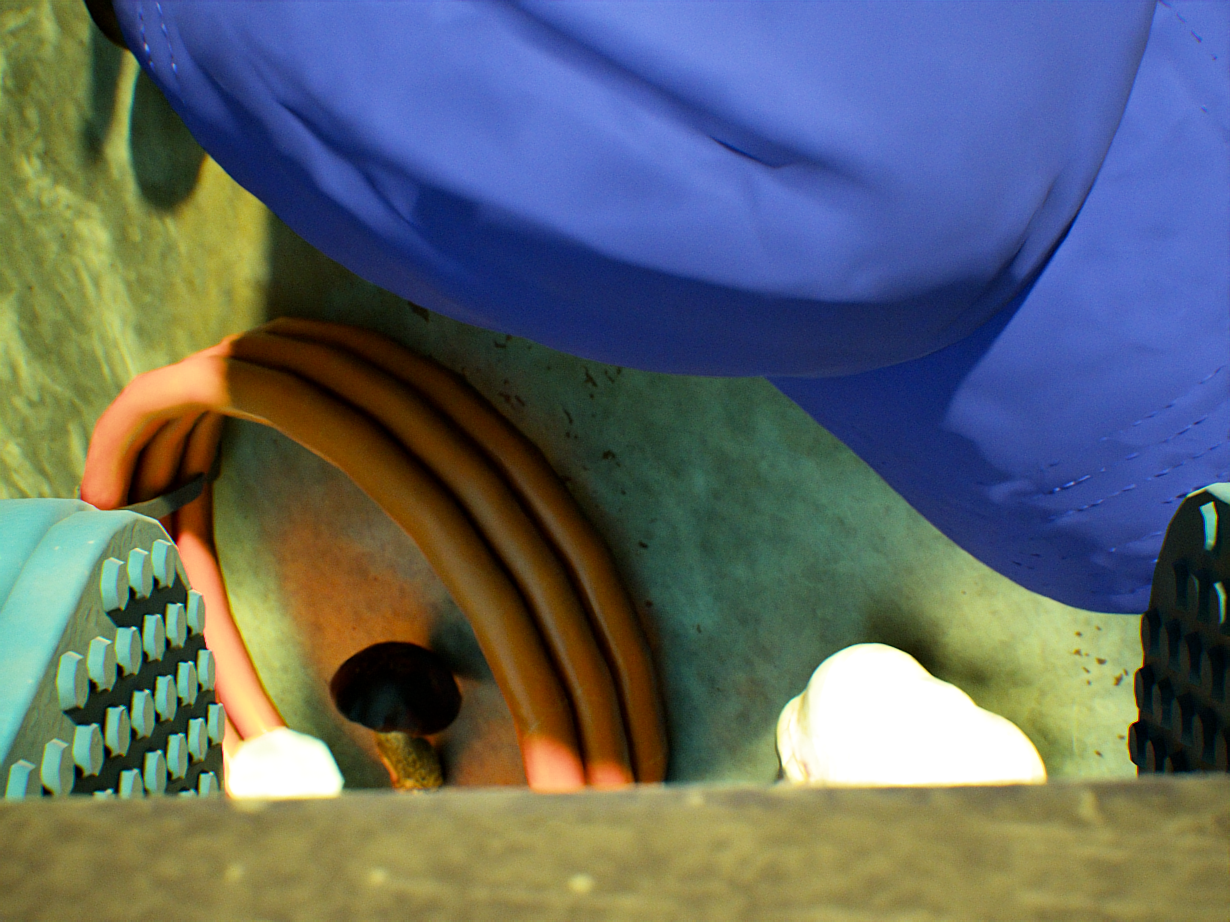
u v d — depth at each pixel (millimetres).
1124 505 334
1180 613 112
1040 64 270
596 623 465
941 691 396
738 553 445
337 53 254
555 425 470
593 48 246
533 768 459
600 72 250
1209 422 315
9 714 89
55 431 639
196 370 485
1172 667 113
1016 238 289
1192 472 323
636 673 469
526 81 250
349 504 542
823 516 423
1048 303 308
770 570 441
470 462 457
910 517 406
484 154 258
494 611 447
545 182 260
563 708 455
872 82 257
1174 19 281
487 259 276
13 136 582
